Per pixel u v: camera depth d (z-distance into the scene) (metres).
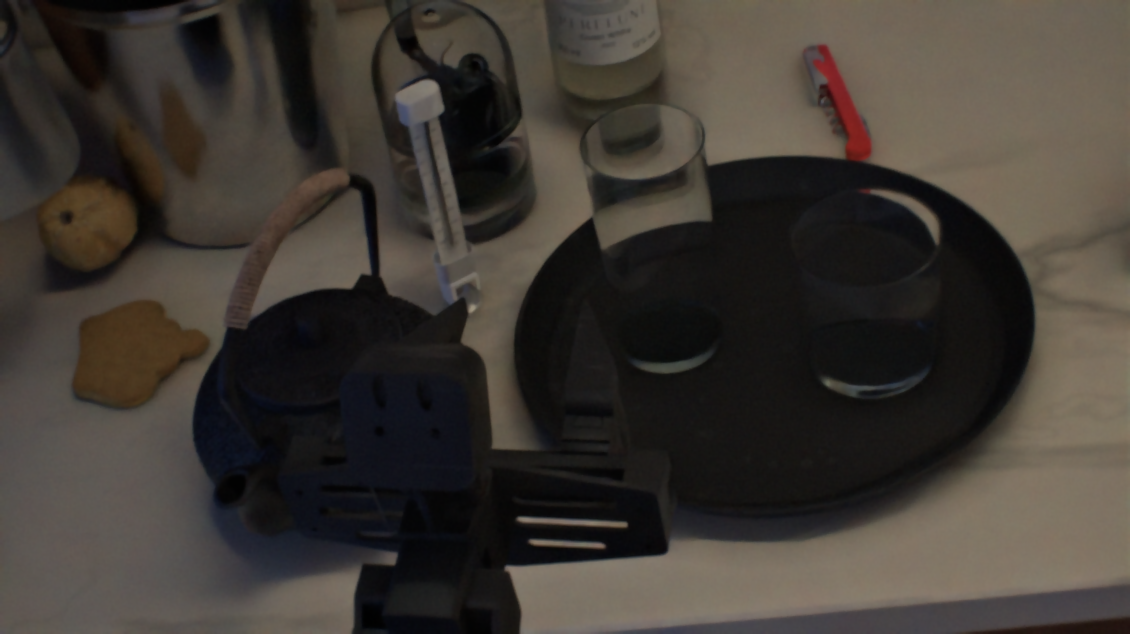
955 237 1.336
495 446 1.270
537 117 1.494
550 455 0.855
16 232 1.480
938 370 1.259
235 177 1.385
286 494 0.871
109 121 1.369
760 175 1.392
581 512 0.846
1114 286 1.297
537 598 1.181
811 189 1.387
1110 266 1.310
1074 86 1.442
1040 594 1.141
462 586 0.799
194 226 1.420
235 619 1.198
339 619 1.188
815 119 1.452
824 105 1.462
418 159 1.278
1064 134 1.407
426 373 0.764
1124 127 1.404
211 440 1.204
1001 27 1.500
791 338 1.296
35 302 1.422
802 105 1.465
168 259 1.436
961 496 1.193
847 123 1.427
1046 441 1.213
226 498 1.152
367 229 1.242
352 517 0.876
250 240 1.429
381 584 0.810
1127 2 1.503
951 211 1.339
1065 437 1.214
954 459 1.213
